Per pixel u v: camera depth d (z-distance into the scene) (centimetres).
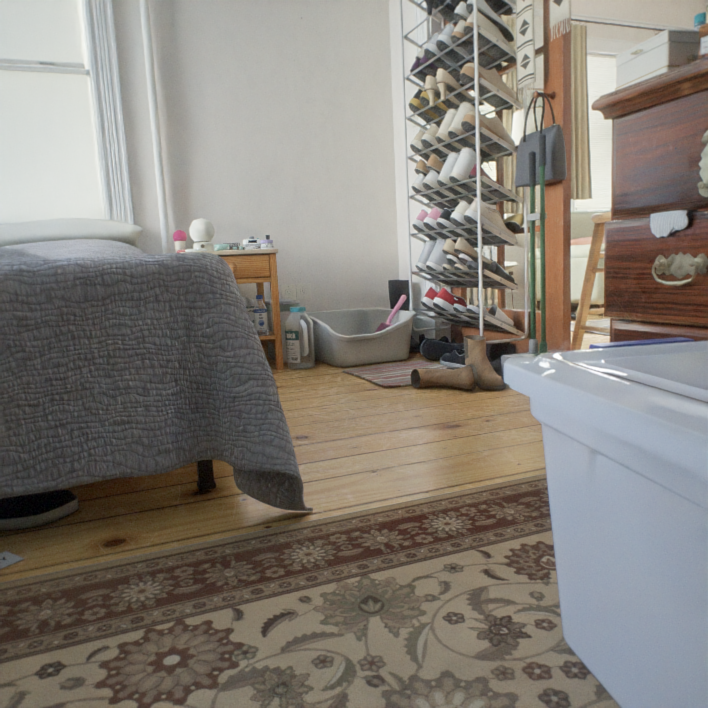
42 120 285.9
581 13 528.7
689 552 48.6
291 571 96.7
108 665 75.7
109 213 297.2
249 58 314.3
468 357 237.0
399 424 183.3
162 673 73.7
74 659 77.3
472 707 65.6
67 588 95.0
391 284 331.3
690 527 48.0
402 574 94.2
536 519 111.5
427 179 281.3
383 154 346.5
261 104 319.1
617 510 58.3
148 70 293.4
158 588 93.6
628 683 61.0
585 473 63.3
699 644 49.0
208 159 312.8
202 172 312.5
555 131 222.6
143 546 109.5
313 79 327.4
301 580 93.8
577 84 526.2
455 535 106.7
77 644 80.4
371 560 99.1
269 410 111.3
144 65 297.1
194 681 71.9
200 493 134.3
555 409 66.0
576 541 67.6
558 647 74.9
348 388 240.2
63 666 76.0
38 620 86.5
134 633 82.2
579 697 66.3
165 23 298.3
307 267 338.2
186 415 117.4
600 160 555.2
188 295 114.8
